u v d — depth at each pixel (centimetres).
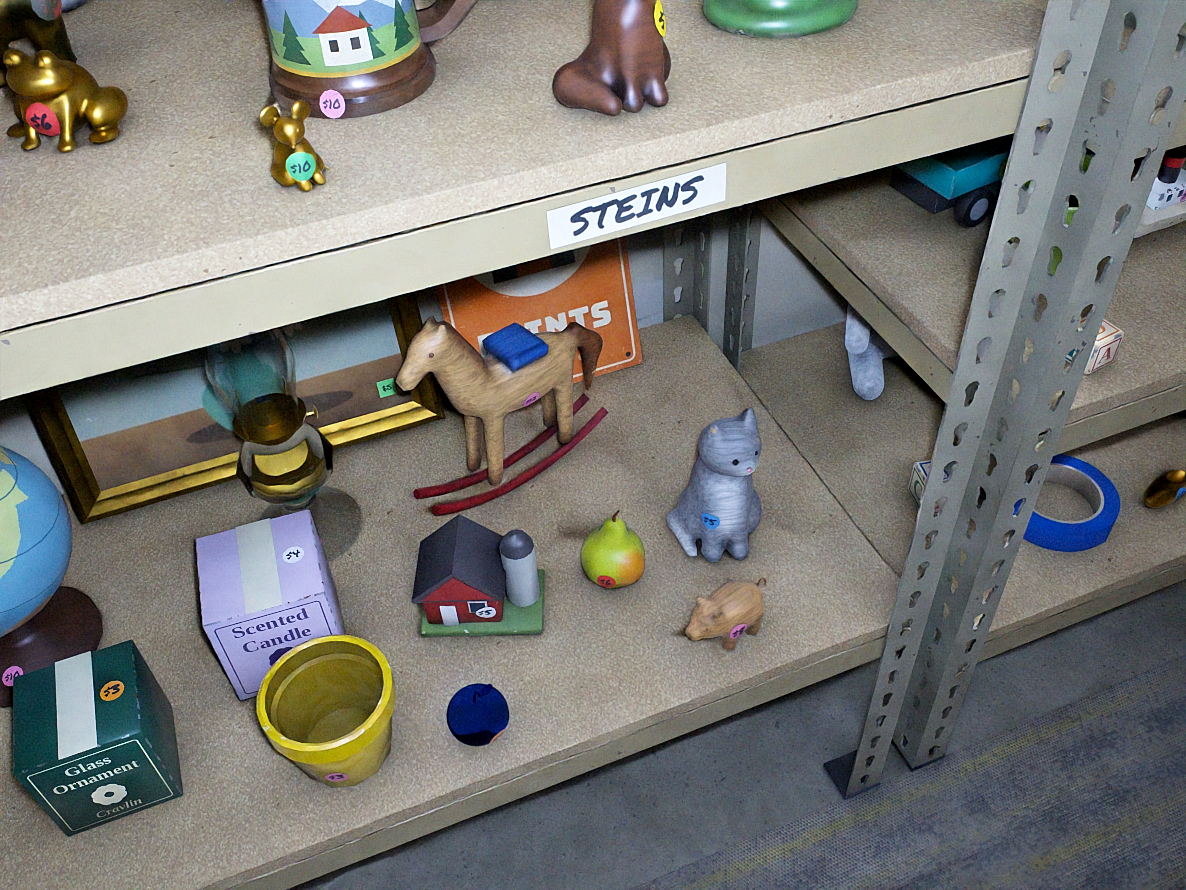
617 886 104.6
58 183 48.9
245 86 55.1
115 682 77.3
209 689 87.7
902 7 58.7
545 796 111.7
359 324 102.6
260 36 59.5
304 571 82.9
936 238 94.7
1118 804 108.4
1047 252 69.5
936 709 104.0
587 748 83.9
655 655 88.3
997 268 64.2
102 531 100.7
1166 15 56.0
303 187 47.2
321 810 79.7
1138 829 106.4
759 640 88.9
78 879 76.7
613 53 50.1
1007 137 98.2
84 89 50.9
